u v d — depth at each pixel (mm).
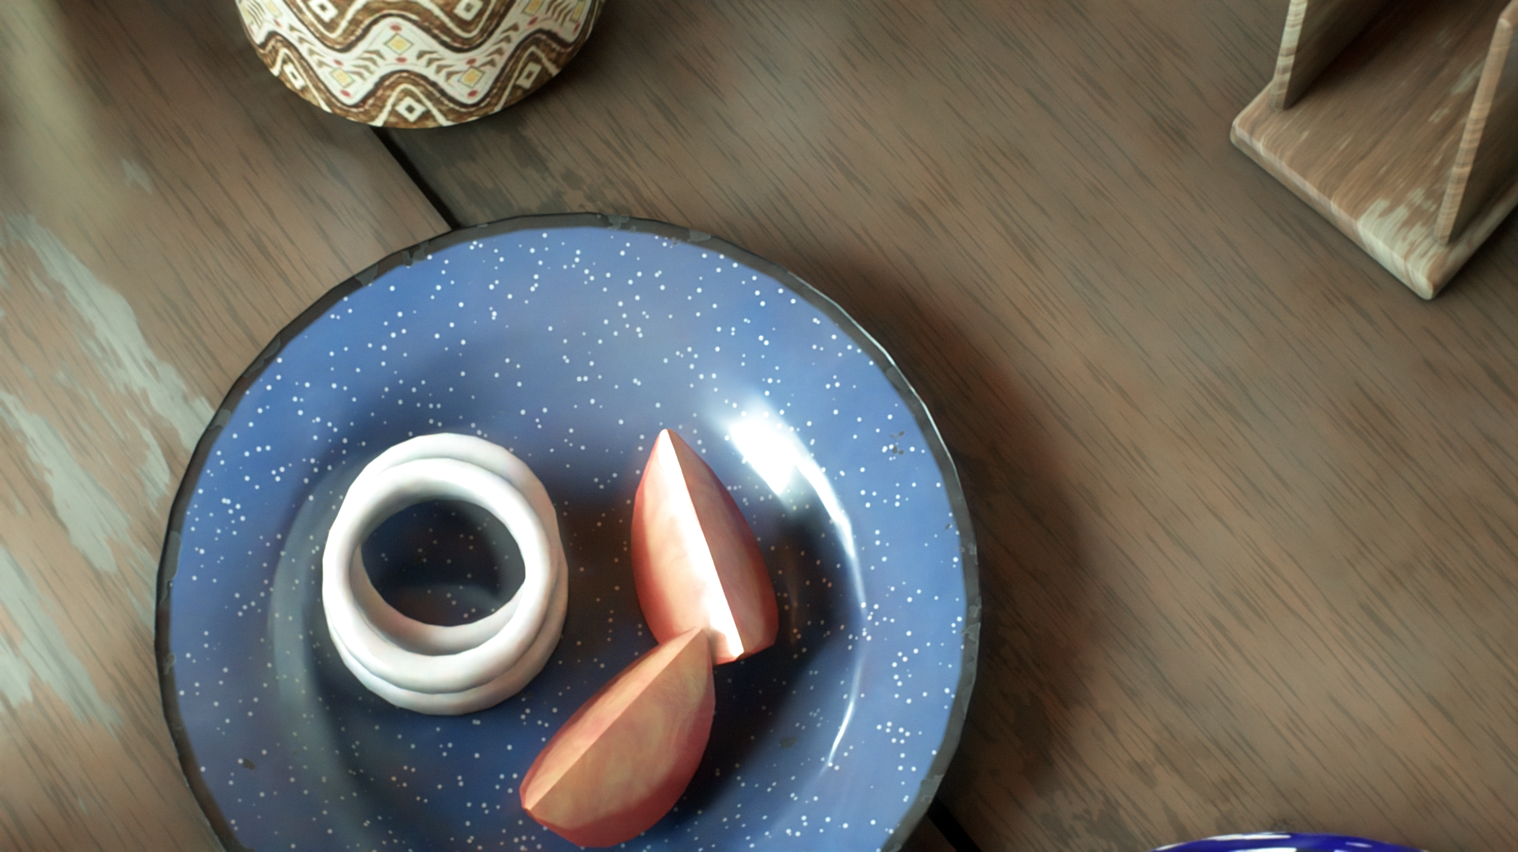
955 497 758
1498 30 740
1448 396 797
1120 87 843
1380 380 799
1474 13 846
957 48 849
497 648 727
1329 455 788
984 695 754
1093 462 786
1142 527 777
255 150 830
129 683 754
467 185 825
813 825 720
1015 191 826
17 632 760
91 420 789
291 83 828
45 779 741
